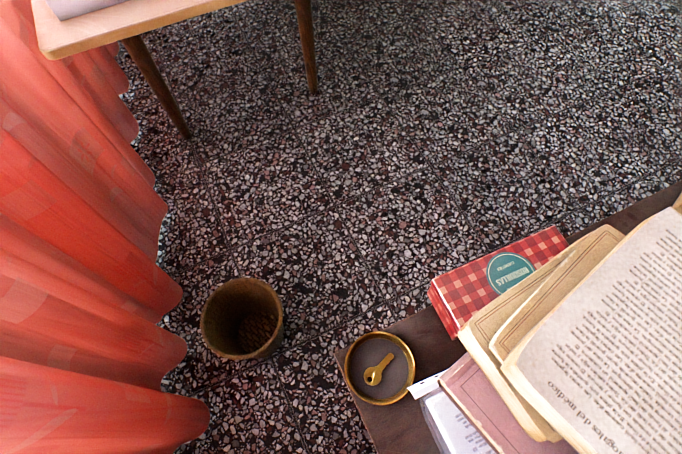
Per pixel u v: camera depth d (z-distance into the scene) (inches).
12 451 19.85
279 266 53.61
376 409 19.99
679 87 67.48
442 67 70.13
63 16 31.94
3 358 19.01
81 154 39.60
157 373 44.37
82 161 39.65
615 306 12.72
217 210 57.61
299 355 48.37
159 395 33.82
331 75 69.54
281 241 55.27
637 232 13.84
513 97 66.78
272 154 61.99
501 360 13.21
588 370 11.86
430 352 21.22
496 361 13.58
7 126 29.59
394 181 59.48
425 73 69.50
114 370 36.61
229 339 46.24
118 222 44.10
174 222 56.80
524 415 13.42
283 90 68.08
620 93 66.99
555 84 68.05
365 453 43.56
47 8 32.94
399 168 60.52
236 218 56.98
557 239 21.44
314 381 47.00
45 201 28.28
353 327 49.83
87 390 23.78
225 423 45.03
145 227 51.10
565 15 76.23
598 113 65.05
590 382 11.71
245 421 45.11
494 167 60.42
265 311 50.08
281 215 57.11
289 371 47.54
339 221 56.57
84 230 32.49
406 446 19.23
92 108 44.40
